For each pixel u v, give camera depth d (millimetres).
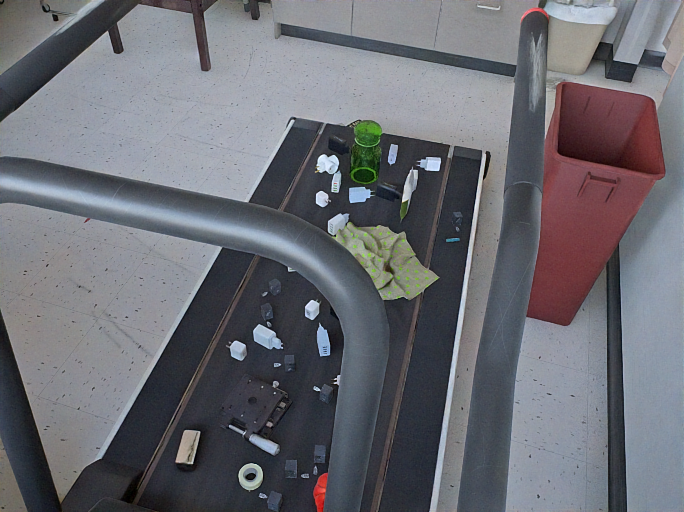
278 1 3149
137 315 1920
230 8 3586
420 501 1352
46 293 1970
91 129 2643
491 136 2719
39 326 1875
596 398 1764
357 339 535
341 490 663
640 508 1359
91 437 1619
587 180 1516
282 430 1468
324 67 3116
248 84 2966
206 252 2131
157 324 1897
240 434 1456
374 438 1462
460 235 1983
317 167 2180
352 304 516
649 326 1594
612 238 1643
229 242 511
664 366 1427
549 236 1703
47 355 1800
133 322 1899
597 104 1792
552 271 1795
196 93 2888
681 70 1882
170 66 3065
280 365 1601
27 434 790
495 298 644
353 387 570
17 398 752
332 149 2291
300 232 502
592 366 1844
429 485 1379
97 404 1690
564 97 1807
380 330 535
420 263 1885
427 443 1453
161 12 3512
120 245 2140
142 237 2173
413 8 2956
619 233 1624
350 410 589
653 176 1464
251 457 1416
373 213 2052
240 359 1600
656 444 1361
